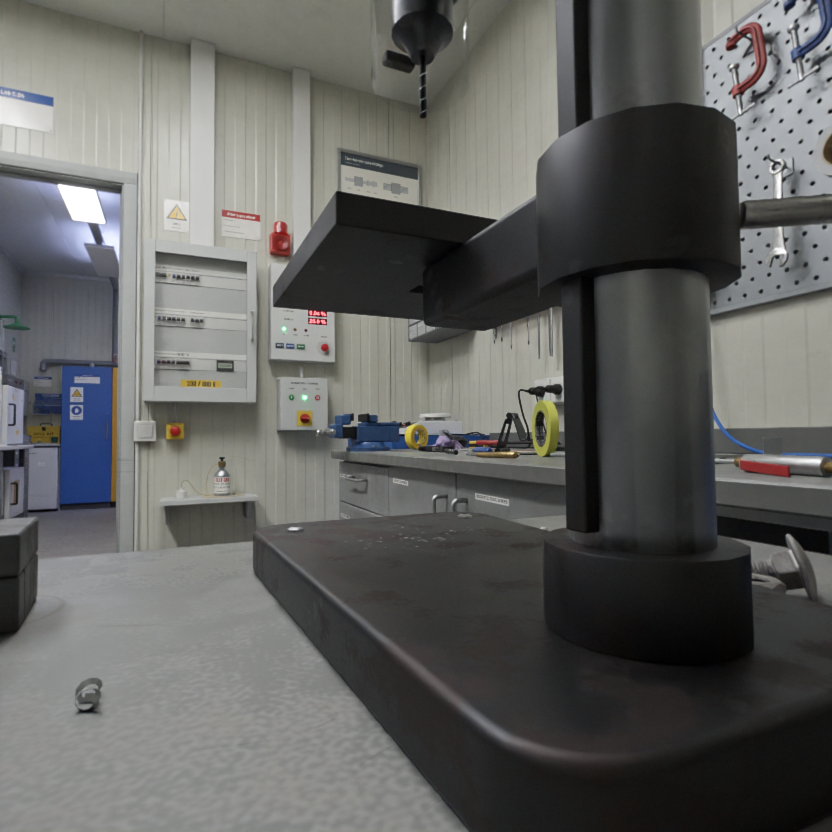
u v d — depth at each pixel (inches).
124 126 90.10
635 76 6.89
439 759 5.62
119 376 89.87
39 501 277.95
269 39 93.51
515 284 8.95
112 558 17.38
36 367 301.93
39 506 277.86
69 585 14.20
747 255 49.06
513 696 5.49
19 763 6.40
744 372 50.05
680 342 6.74
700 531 6.71
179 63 93.99
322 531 15.22
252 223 97.87
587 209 6.78
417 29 13.82
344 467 75.76
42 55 85.74
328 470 101.85
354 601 8.71
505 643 6.89
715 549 6.86
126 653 9.66
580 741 4.67
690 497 6.68
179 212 92.94
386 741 6.79
